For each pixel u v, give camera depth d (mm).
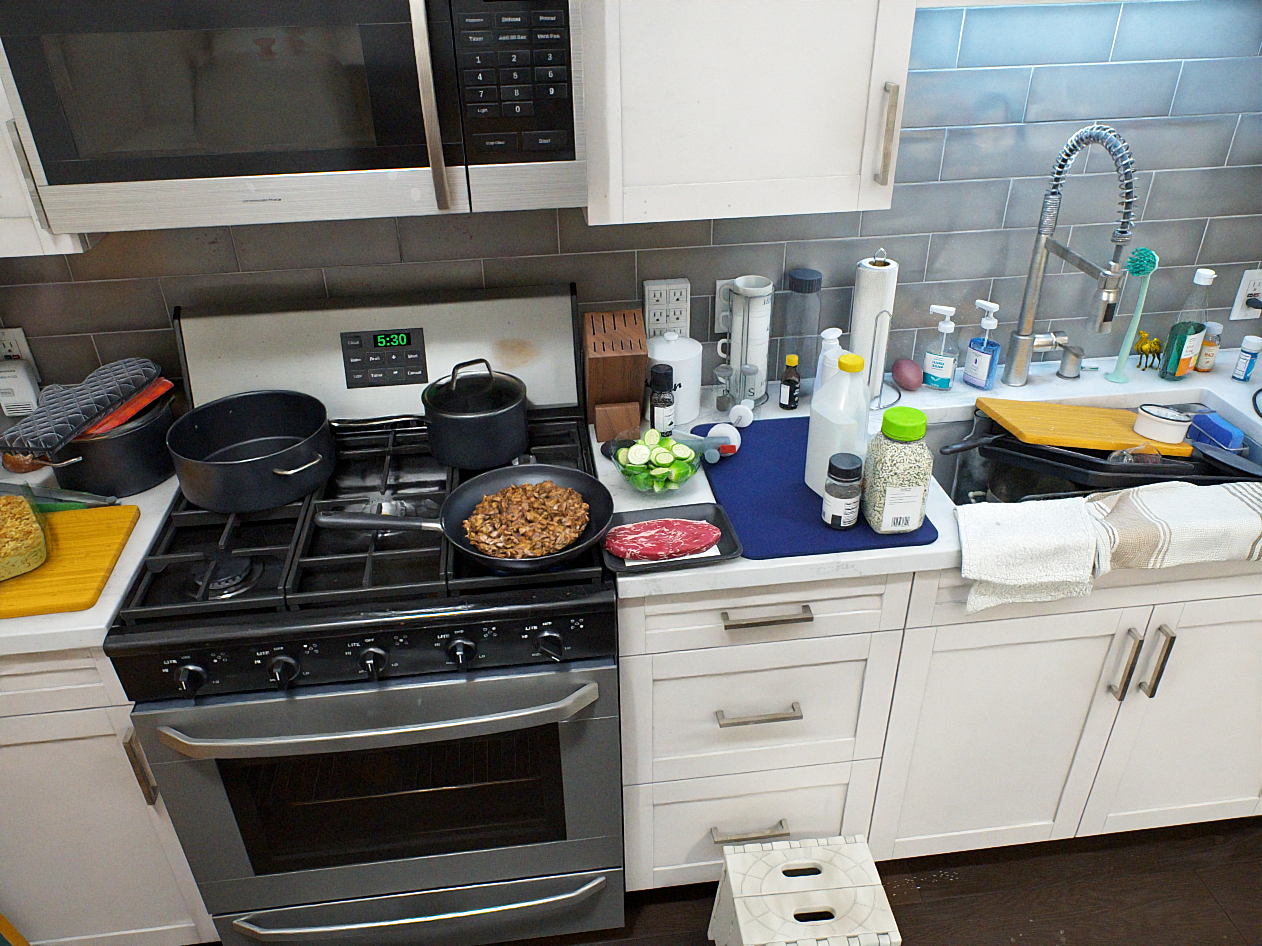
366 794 1874
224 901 1696
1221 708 1862
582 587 1475
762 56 1424
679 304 1922
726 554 1532
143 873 1731
